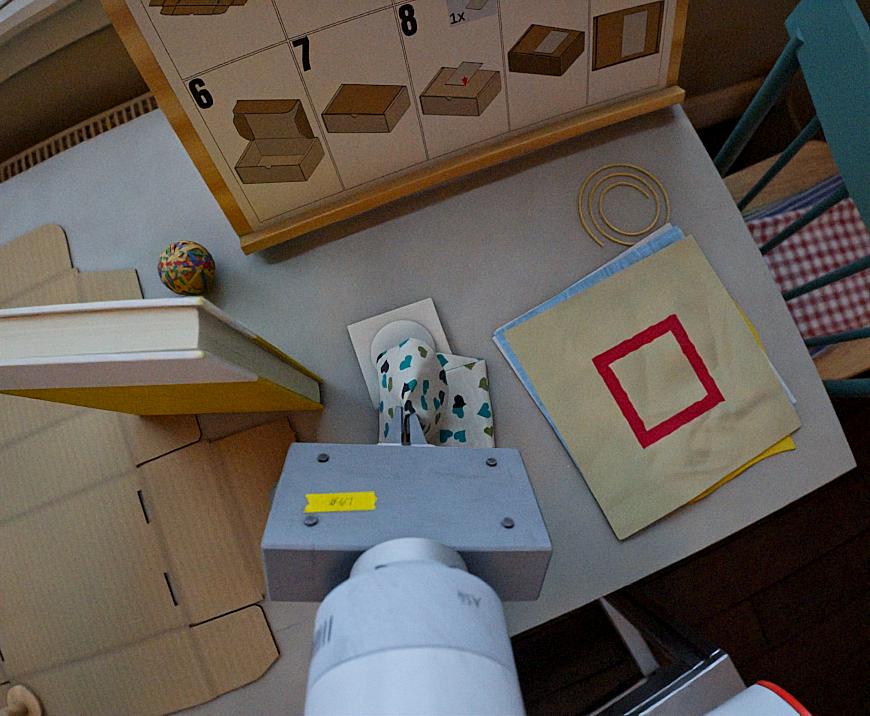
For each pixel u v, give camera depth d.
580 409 0.433
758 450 0.429
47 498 0.417
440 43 0.369
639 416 0.432
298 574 0.219
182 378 0.245
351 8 0.330
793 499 0.426
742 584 1.135
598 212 0.467
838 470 0.431
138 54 0.304
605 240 0.463
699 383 0.437
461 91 0.405
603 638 1.115
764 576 1.138
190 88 0.332
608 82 0.441
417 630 0.161
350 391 0.438
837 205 0.779
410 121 0.410
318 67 0.353
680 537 0.421
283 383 0.324
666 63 0.444
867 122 0.354
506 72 0.404
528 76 0.413
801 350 0.448
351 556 0.216
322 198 0.436
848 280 0.767
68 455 0.423
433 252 0.459
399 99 0.393
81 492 0.418
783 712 0.176
